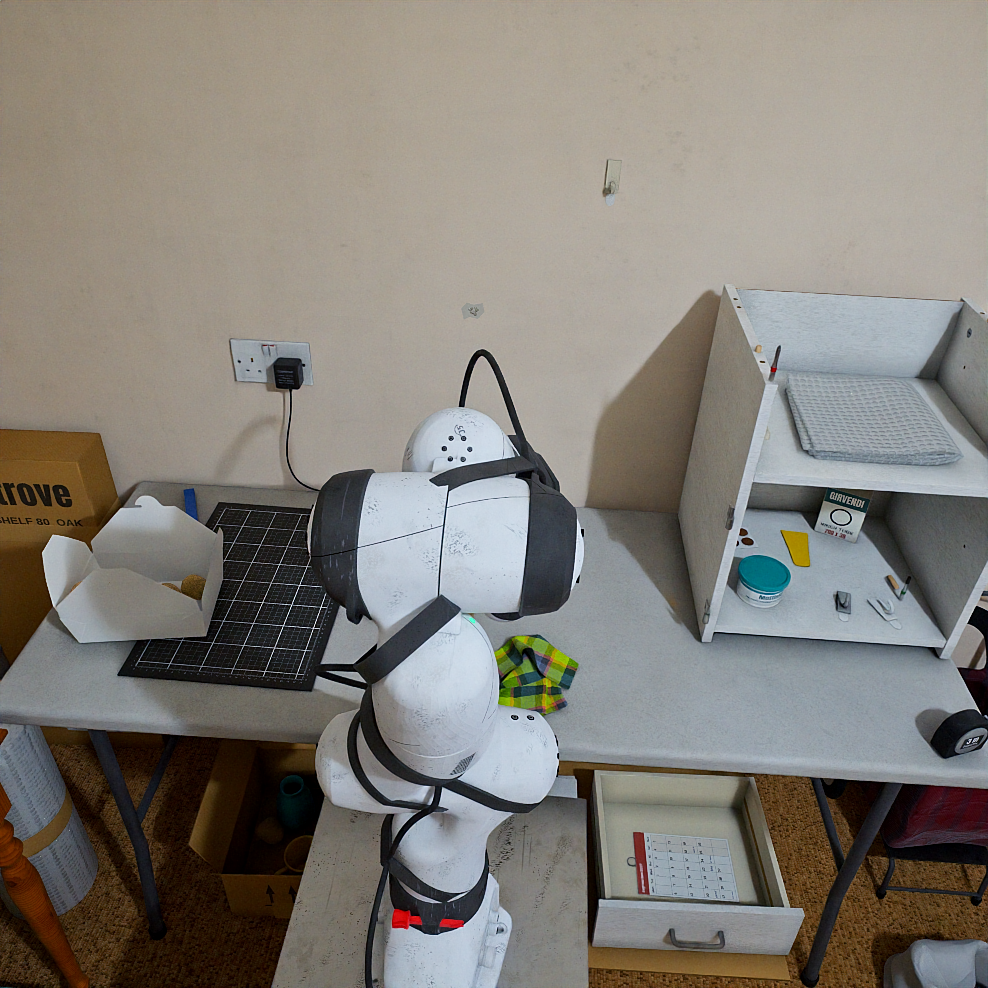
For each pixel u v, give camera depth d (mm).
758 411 1118
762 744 1215
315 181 1362
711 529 1349
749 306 1378
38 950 1649
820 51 1215
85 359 1576
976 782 1195
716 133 1287
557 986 1027
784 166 1309
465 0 1201
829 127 1273
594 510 1666
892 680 1325
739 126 1279
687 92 1256
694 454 1524
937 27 1190
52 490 1590
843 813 1961
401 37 1233
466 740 690
